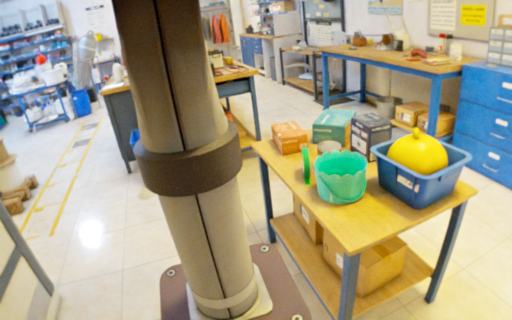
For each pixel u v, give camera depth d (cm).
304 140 140.1
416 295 132.9
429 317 120.2
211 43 835.0
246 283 11.3
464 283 132.5
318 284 127.1
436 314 120.7
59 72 468.8
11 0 603.1
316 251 146.1
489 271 135.1
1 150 240.8
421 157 90.3
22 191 249.3
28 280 123.1
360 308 112.3
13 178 250.5
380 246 117.1
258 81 603.9
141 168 8.6
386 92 373.3
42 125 522.4
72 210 237.5
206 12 796.5
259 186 245.4
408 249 137.4
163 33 6.9
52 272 169.6
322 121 145.4
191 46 7.2
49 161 346.9
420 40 296.5
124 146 280.6
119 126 271.9
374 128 118.9
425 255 155.3
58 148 387.4
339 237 87.4
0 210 116.3
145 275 166.4
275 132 147.5
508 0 194.2
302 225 165.2
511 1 192.2
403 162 93.5
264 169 160.1
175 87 7.4
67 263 177.5
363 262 111.0
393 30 298.5
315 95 442.9
